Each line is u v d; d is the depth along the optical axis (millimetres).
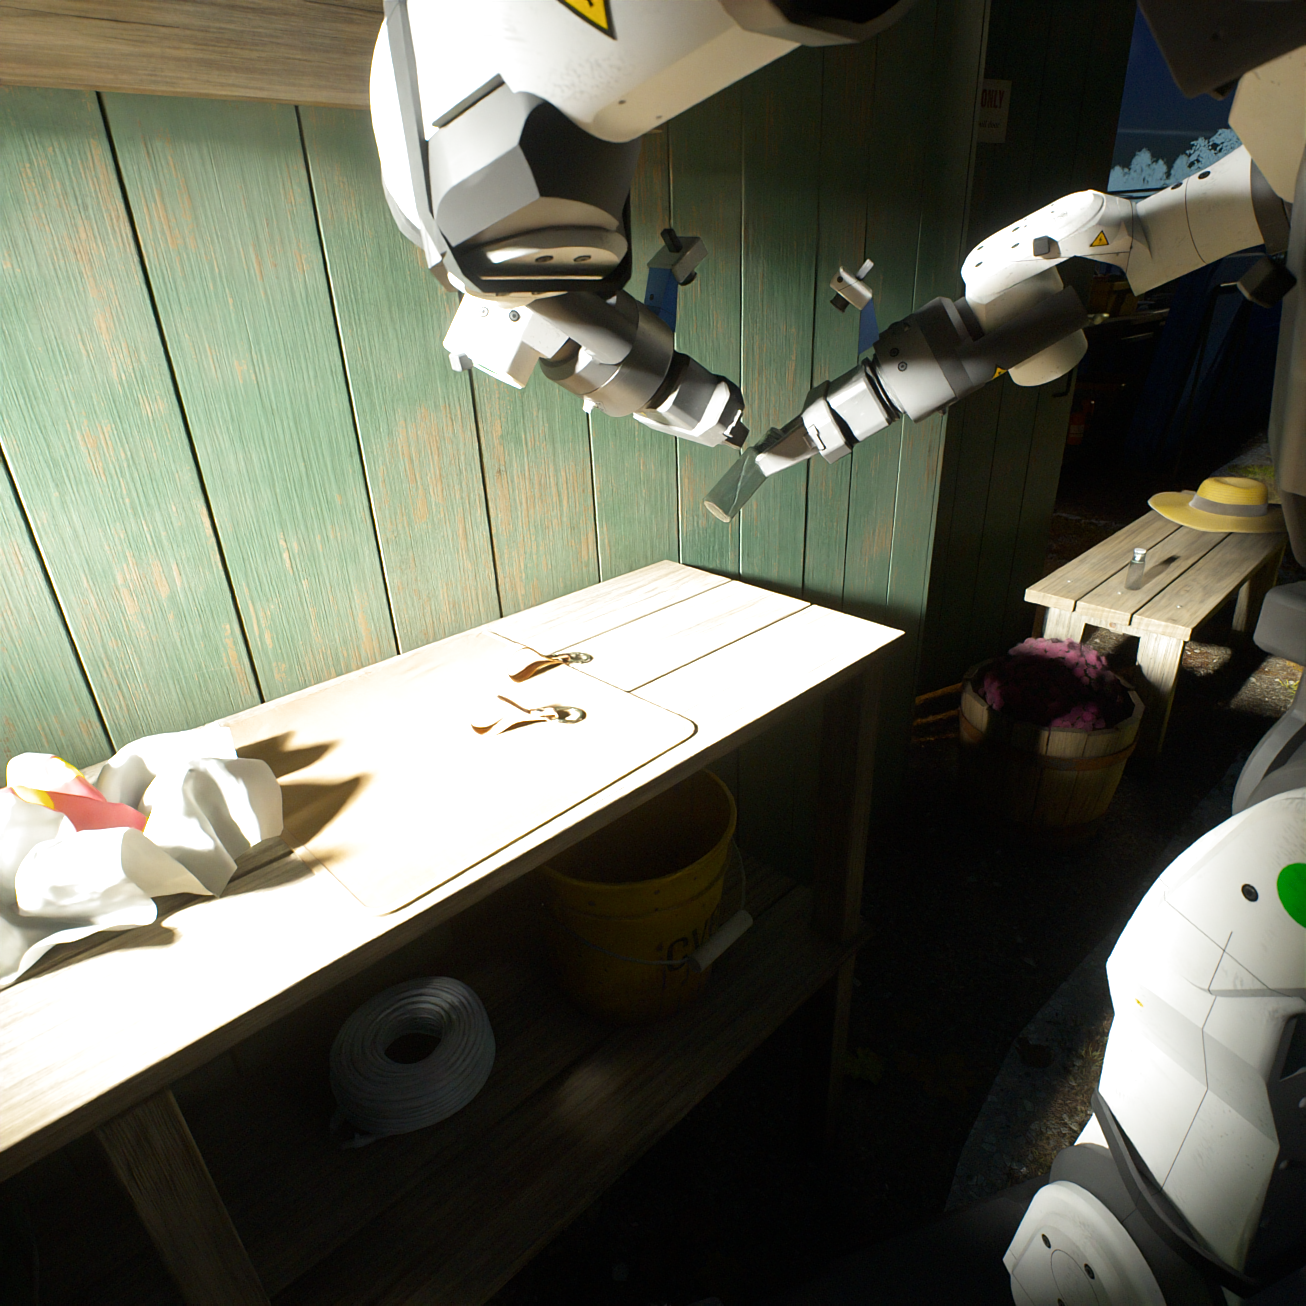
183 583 710
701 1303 917
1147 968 443
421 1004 906
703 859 836
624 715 733
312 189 691
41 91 552
